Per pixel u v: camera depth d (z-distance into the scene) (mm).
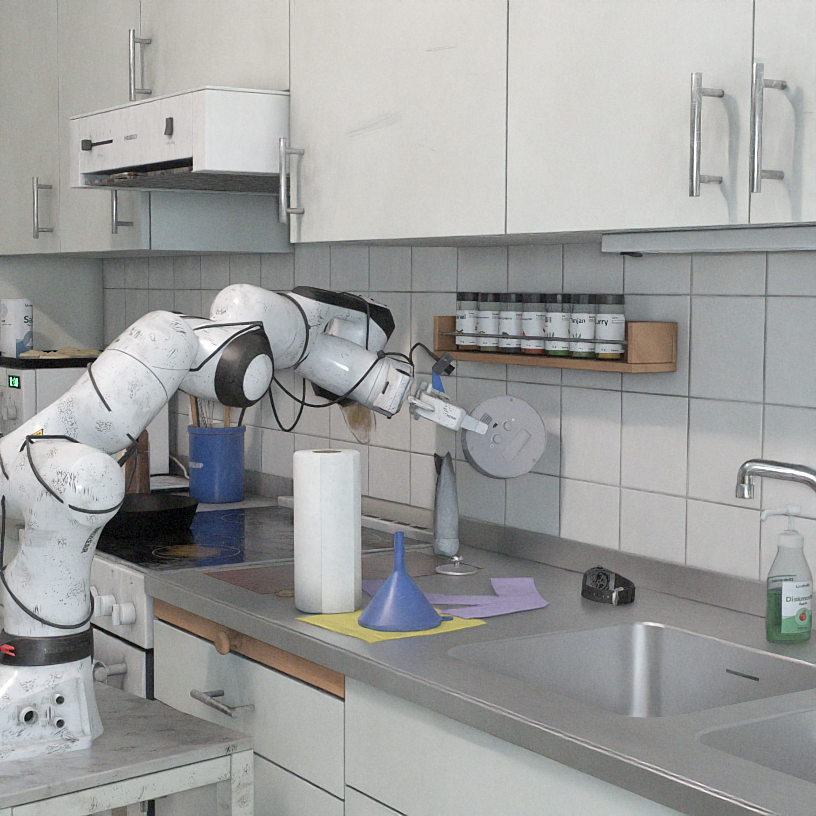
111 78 3215
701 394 2299
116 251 3296
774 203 1704
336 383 2491
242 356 2189
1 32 3763
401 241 2443
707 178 1755
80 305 4158
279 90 2622
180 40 2935
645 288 2392
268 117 2582
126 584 2581
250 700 2245
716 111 1772
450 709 1792
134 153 2761
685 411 2328
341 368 2481
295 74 2575
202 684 2377
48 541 1983
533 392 2635
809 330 2120
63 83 3438
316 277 3230
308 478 2201
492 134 2128
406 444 2969
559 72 2003
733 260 2234
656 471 2387
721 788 1444
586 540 2533
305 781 2120
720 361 2263
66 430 2079
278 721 2176
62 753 1984
